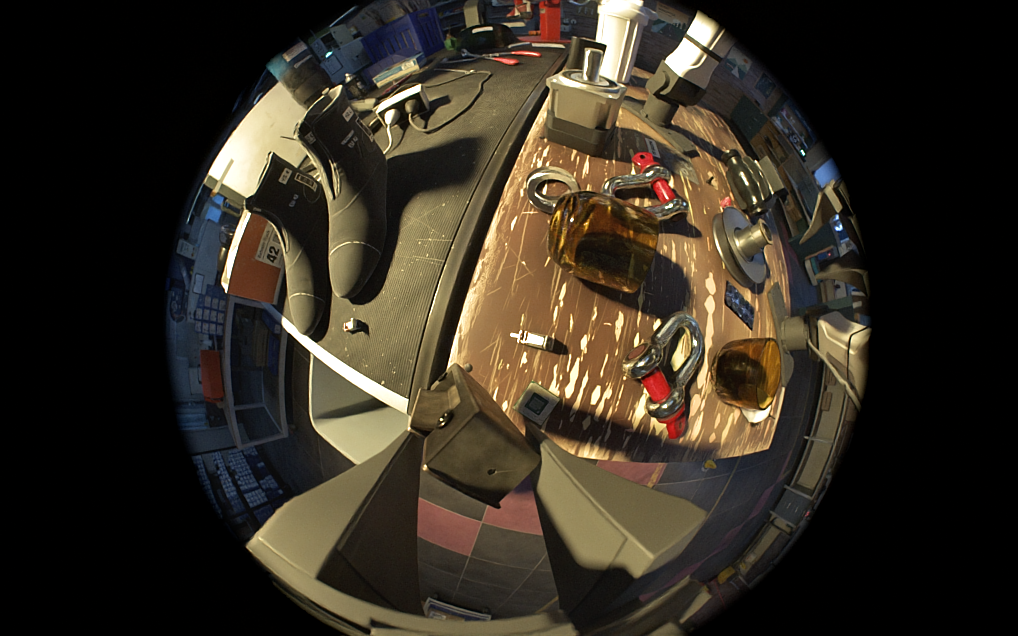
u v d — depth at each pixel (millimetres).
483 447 58
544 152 229
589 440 186
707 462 780
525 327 204
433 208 241
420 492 926
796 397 647
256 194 82
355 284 209
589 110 153
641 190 213
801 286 771
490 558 822
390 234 243
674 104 155
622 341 195
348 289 207
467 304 211
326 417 447
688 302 192
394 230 243
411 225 241
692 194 207
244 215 165
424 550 849
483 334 206
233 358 1122
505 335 205
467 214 236
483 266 215
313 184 181
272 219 138
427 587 751
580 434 187
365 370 223
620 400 188
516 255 213
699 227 201
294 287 194
